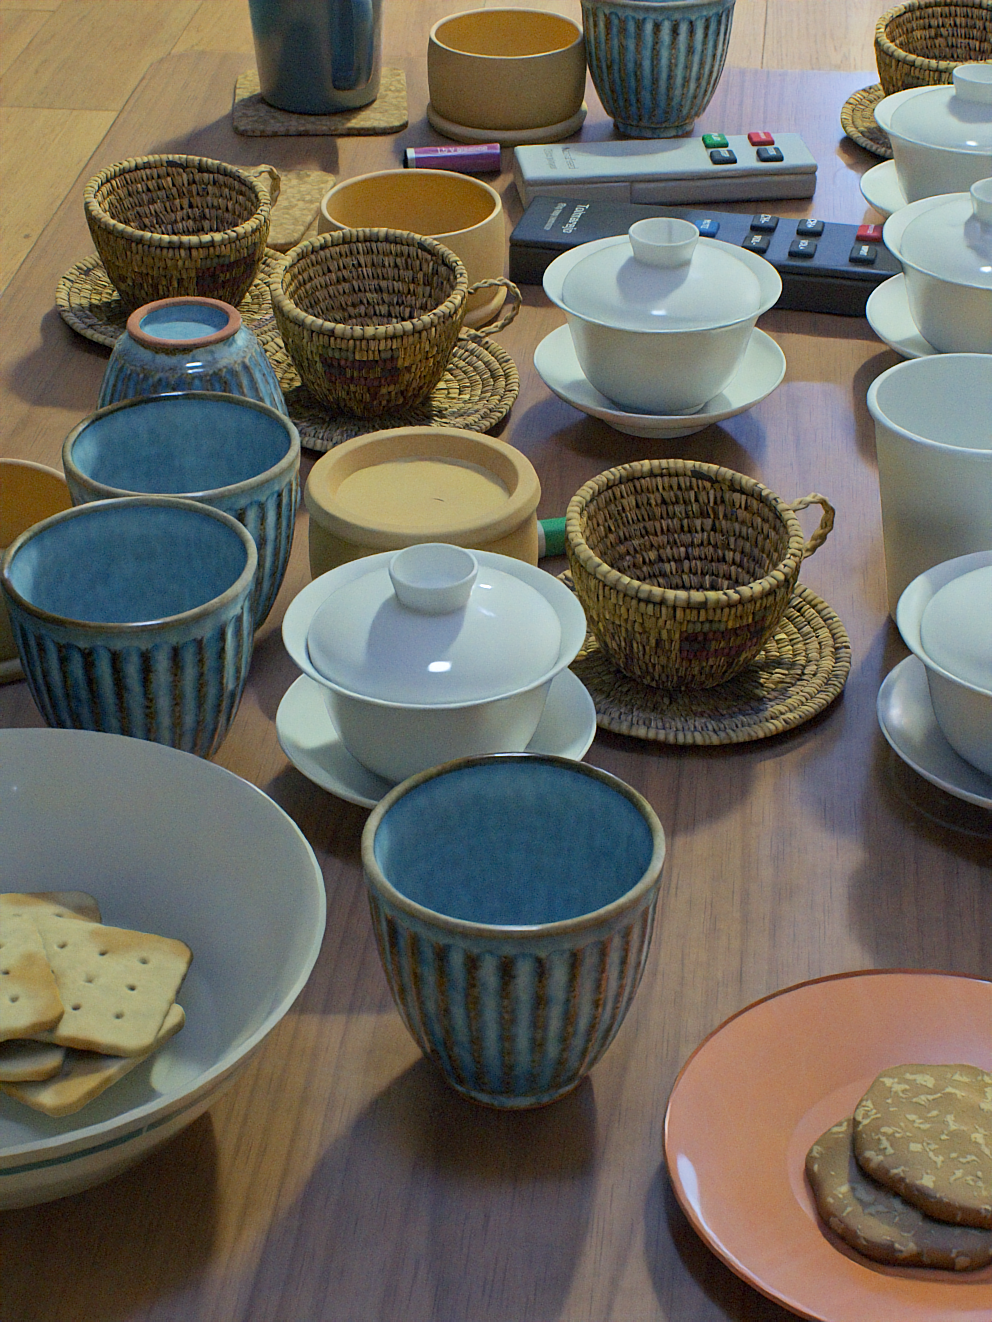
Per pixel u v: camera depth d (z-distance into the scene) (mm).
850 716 896
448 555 832
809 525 1011
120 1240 684
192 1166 708
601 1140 716
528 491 932
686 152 1296
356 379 1056
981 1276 663
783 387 1114
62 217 1277
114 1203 696
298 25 1349
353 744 828
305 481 1043
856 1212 675
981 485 878
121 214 1170
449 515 933
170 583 875
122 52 2782
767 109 1403
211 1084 655
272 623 950
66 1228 688
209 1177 704
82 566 865
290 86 1373
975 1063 731
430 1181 703
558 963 676
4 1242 684
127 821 778
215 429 935
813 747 880
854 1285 656
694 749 879
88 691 813
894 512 909
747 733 874
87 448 912
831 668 907
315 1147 714
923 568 910
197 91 1429
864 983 750
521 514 923
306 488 939
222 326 993
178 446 939
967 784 839
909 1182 673
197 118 1394
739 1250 660
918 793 857
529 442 1072
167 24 2861
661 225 1062
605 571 867
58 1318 661
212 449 939
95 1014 715
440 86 1353
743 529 919
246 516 879
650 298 1034
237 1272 674
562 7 2906
